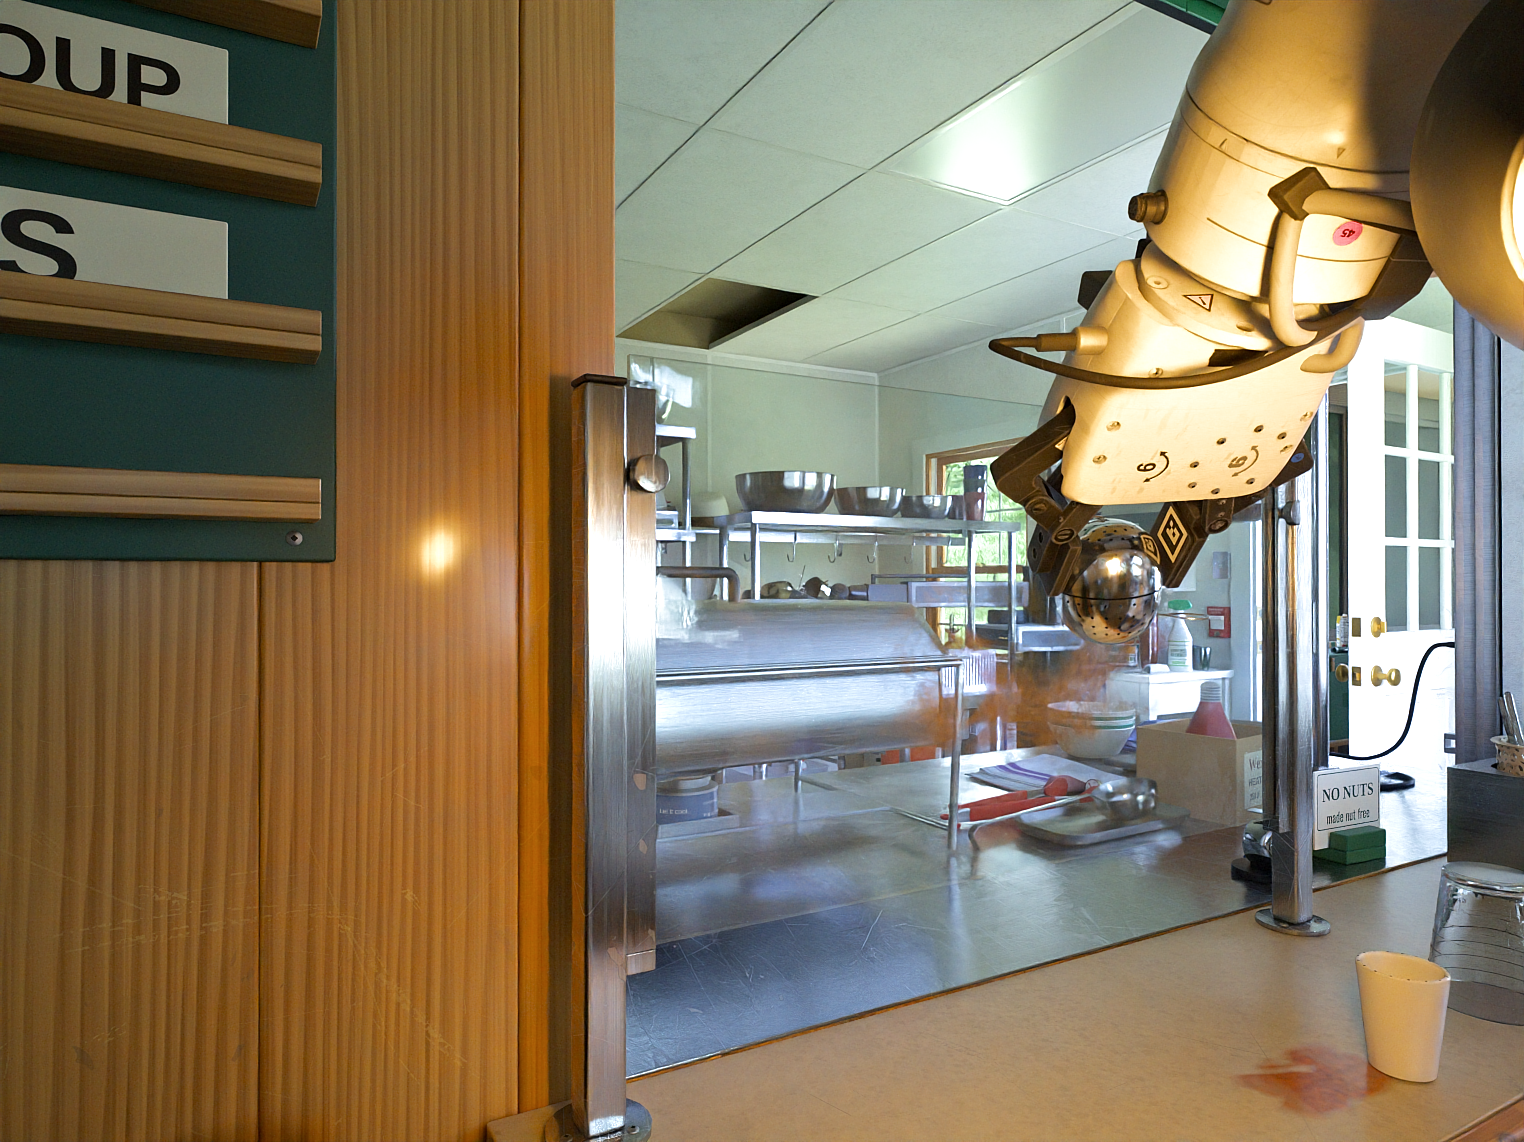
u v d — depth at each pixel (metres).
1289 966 0.761
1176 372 0.359
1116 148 2.973
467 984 0.540
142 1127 0.464
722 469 5.600
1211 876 0.985
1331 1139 0.525
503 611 0.552
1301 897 0.840
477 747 0.544
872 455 6.138
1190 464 0.399
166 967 0.469
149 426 0.456
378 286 0.519
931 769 1.563
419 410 0.529
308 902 0.500
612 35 0.586
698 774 1.065
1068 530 0.441
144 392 0.455
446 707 0.535
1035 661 3.631
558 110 0.569
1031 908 0.888
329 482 0.494
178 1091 0.471
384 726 0.519
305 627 0.500
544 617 0.563
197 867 0.476
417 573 0.528
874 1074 0.595
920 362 5.770
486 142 0.548
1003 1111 0.553
